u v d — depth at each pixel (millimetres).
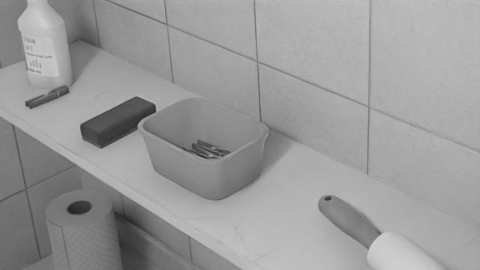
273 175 1171
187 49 1360
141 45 1451
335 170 1175
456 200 1066
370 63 1086
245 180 1138
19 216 1724
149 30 1417
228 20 1259
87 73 1465
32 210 1742
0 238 1709
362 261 1007
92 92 1404
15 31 1587
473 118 1000
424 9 993
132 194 1164
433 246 1024
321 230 1061
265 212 1099
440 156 1058
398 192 1123
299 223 1075
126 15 1450
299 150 1223
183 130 1227
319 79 1165
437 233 1045
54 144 1282
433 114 1042
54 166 1745
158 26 1394
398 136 1097
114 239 1490
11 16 1571
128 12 1443
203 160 1080
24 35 1387
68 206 1480
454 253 1011
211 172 1091
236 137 1189
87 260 1463
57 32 1373
